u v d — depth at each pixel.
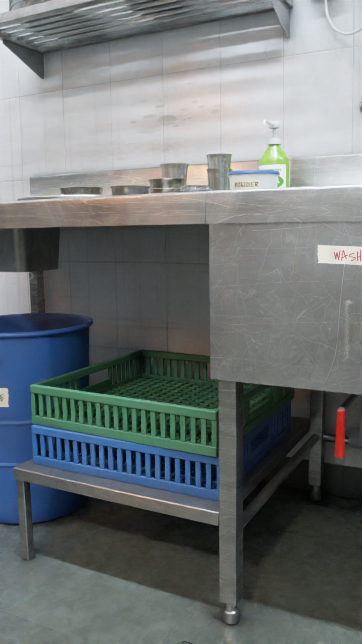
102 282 2.129
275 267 1.057
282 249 1.047
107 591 1.359
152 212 1.148
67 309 2.217
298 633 1.203
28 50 2.039
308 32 1.687
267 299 1.072
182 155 1.920
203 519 1.226
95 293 2.149
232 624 1.236
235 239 1.084
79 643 1.183
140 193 1.272
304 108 1.723
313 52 1.689
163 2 1.674
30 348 1.589
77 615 1.272
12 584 1.389
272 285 1.064
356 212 0.975
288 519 1.692
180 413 1.266
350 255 0.994
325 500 1.808
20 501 1.472
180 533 1.623
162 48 1.899
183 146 1.914
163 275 2.012
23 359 1.588
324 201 0.996
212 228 1.102
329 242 1.008
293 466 1.547
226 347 1.122
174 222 1.129
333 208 0.991
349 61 1.648
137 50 1.941
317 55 1.685
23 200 1.293
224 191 1.076
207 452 1.248
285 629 1.217
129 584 1.386
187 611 1.283
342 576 1.403
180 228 1.959
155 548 1.546
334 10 1.646
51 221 1.261
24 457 1.638
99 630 1.222
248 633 1.207
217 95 1.838
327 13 1.627
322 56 1.679
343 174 1.677
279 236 1.046
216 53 1.820
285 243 1.043
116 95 1.999
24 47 2.021
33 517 1.675
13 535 1.620
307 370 1.056
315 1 1.666
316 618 1.250
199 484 1.277
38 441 1.480
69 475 1.405
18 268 1.631
